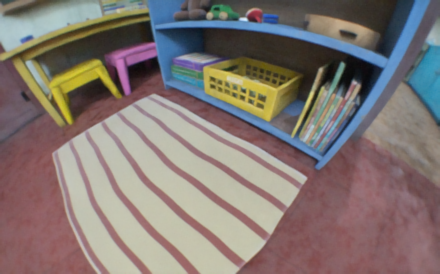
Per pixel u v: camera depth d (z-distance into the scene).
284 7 0.393
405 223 0.262
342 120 0.318
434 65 0.752
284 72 0.560
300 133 0.454
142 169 0.453
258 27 0.297
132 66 1.134
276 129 0.493
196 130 0.566
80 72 0.559
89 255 0.250
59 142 0.550
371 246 0.248
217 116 0.636
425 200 0.292
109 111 0.700
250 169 0.449
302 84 0.575
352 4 0.246
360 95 0.320
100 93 0.872
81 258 0.246
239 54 0.686
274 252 0.287
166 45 0.640
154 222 0.340
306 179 0.413
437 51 0.684
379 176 0.401
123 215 0.346
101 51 0.867
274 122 0.513
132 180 0.424
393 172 0.404
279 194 0.386
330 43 0.220
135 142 0.533
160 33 0.575
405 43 0.119
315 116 0.372
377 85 0.200
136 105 0.703
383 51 0.211
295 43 0.475
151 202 0.379
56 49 0.614
